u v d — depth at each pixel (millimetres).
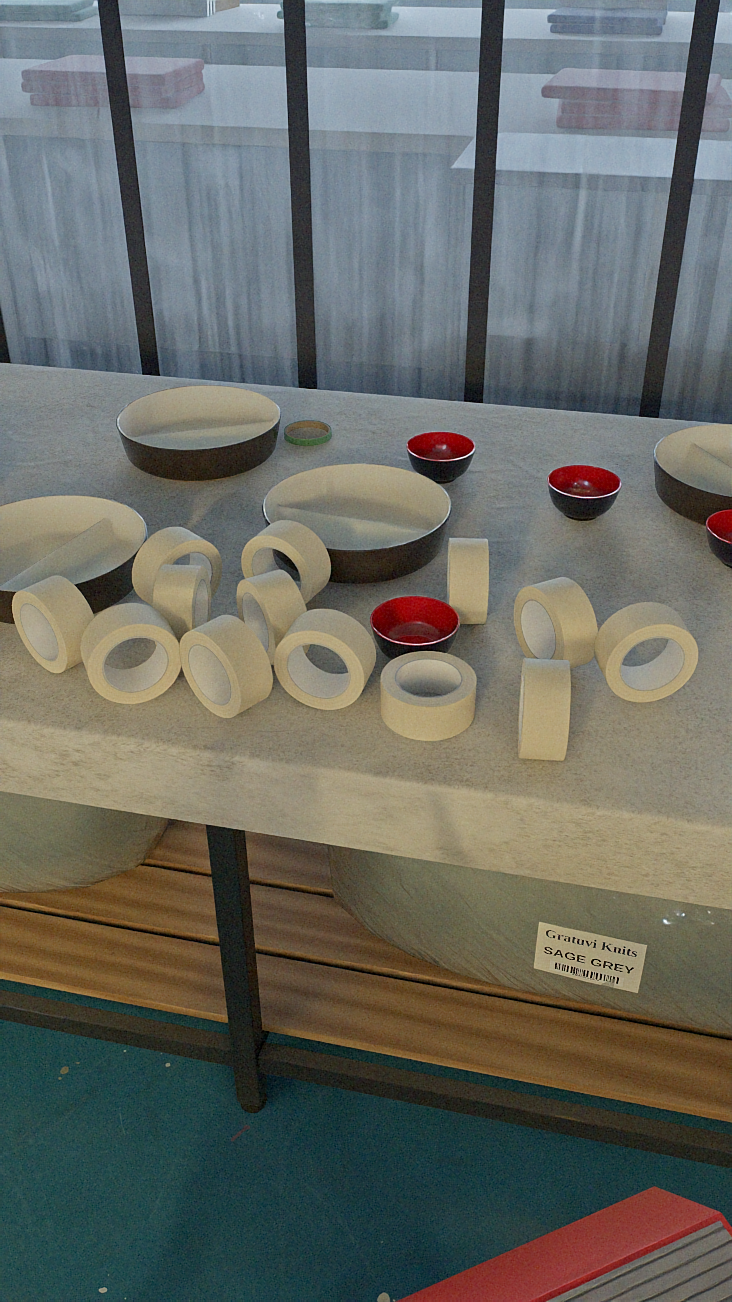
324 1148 1799
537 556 1712
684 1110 1683
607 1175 1760
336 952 1916
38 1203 1729
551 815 1275
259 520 1811
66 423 2125
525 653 1488
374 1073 1746
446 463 1860
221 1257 1661
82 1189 1747
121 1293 1620
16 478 1938
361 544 1712
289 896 2020
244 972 1655
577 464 1970
